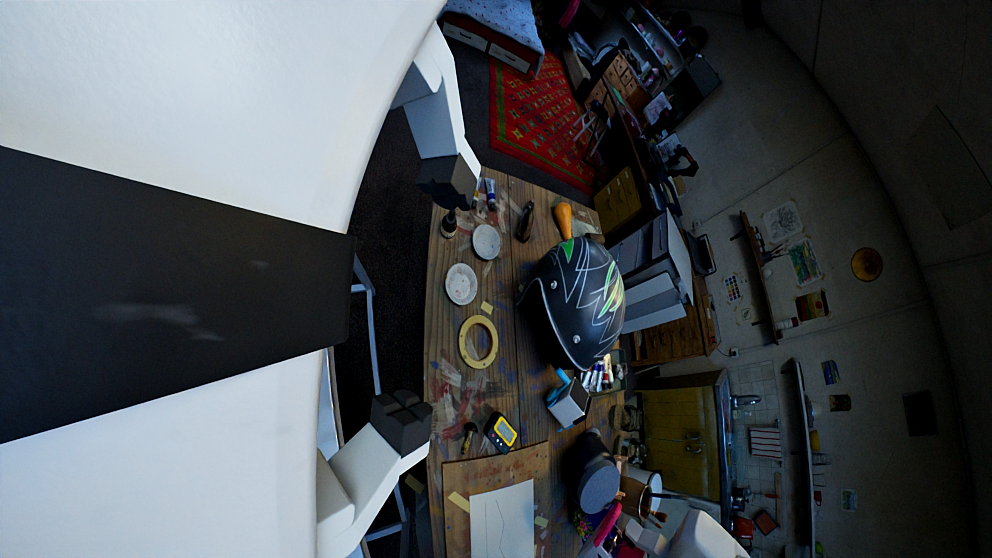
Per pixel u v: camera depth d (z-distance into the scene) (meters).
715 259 1.535
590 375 0.581
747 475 0.941
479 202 0.595
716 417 1.043
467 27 1.862
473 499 0.360
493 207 0.587
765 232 1.086
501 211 0.625
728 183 1.399
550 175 2.016
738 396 1.141
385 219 1.125
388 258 1.082
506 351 0.513
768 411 0.915
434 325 0.444
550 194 0.763
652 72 2.161
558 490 0.463
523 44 2.064
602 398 0.626
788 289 0.895
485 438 0.425
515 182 0.690
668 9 1.779
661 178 1.477
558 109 2.580
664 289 1.058
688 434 1.219
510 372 0.502
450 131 0.056
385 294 1.025
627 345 1.935
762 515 0.722
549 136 2.231
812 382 0.652
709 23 1.337
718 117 1.434
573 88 3.020
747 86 1.111
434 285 0.469
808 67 0.593
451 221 0.474
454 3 1.611
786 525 0.556
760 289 1.115
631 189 1.689
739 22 1.045
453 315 0.473
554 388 0.509
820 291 0.668
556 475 0.474
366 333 0.920
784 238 0.935
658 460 1.410
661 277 1.035
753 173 1.164
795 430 0.697
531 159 1.936
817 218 0.691
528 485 0.424
